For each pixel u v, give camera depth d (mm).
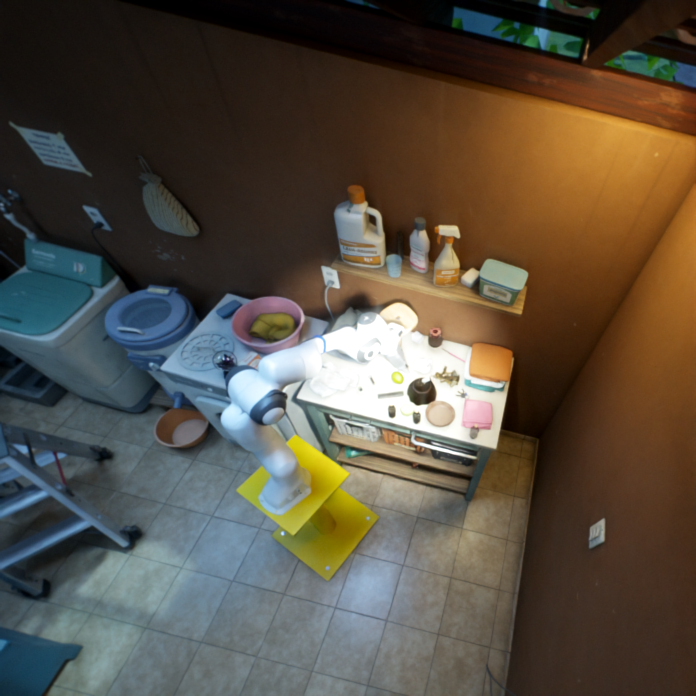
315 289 2039
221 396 1950
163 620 2023
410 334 2121
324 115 1330
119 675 1886
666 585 867
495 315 1919
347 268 1642
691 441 911
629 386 1370
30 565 2074
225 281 2138
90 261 2071
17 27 1308
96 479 2344
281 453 1389
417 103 1241
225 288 2186
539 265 1633
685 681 734
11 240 2241
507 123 1234
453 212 1520
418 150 1358
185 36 1226
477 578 2327
